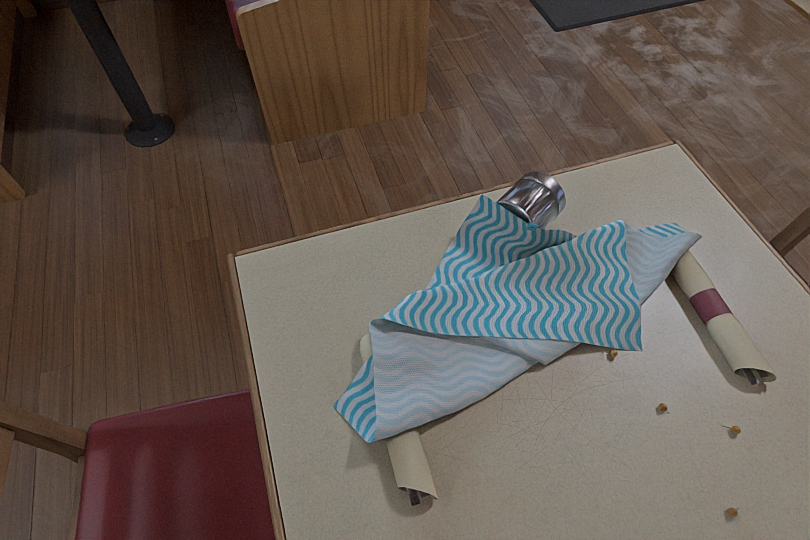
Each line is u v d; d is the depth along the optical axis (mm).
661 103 2091
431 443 617
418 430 625
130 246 1704
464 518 573
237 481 872
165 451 898
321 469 601
